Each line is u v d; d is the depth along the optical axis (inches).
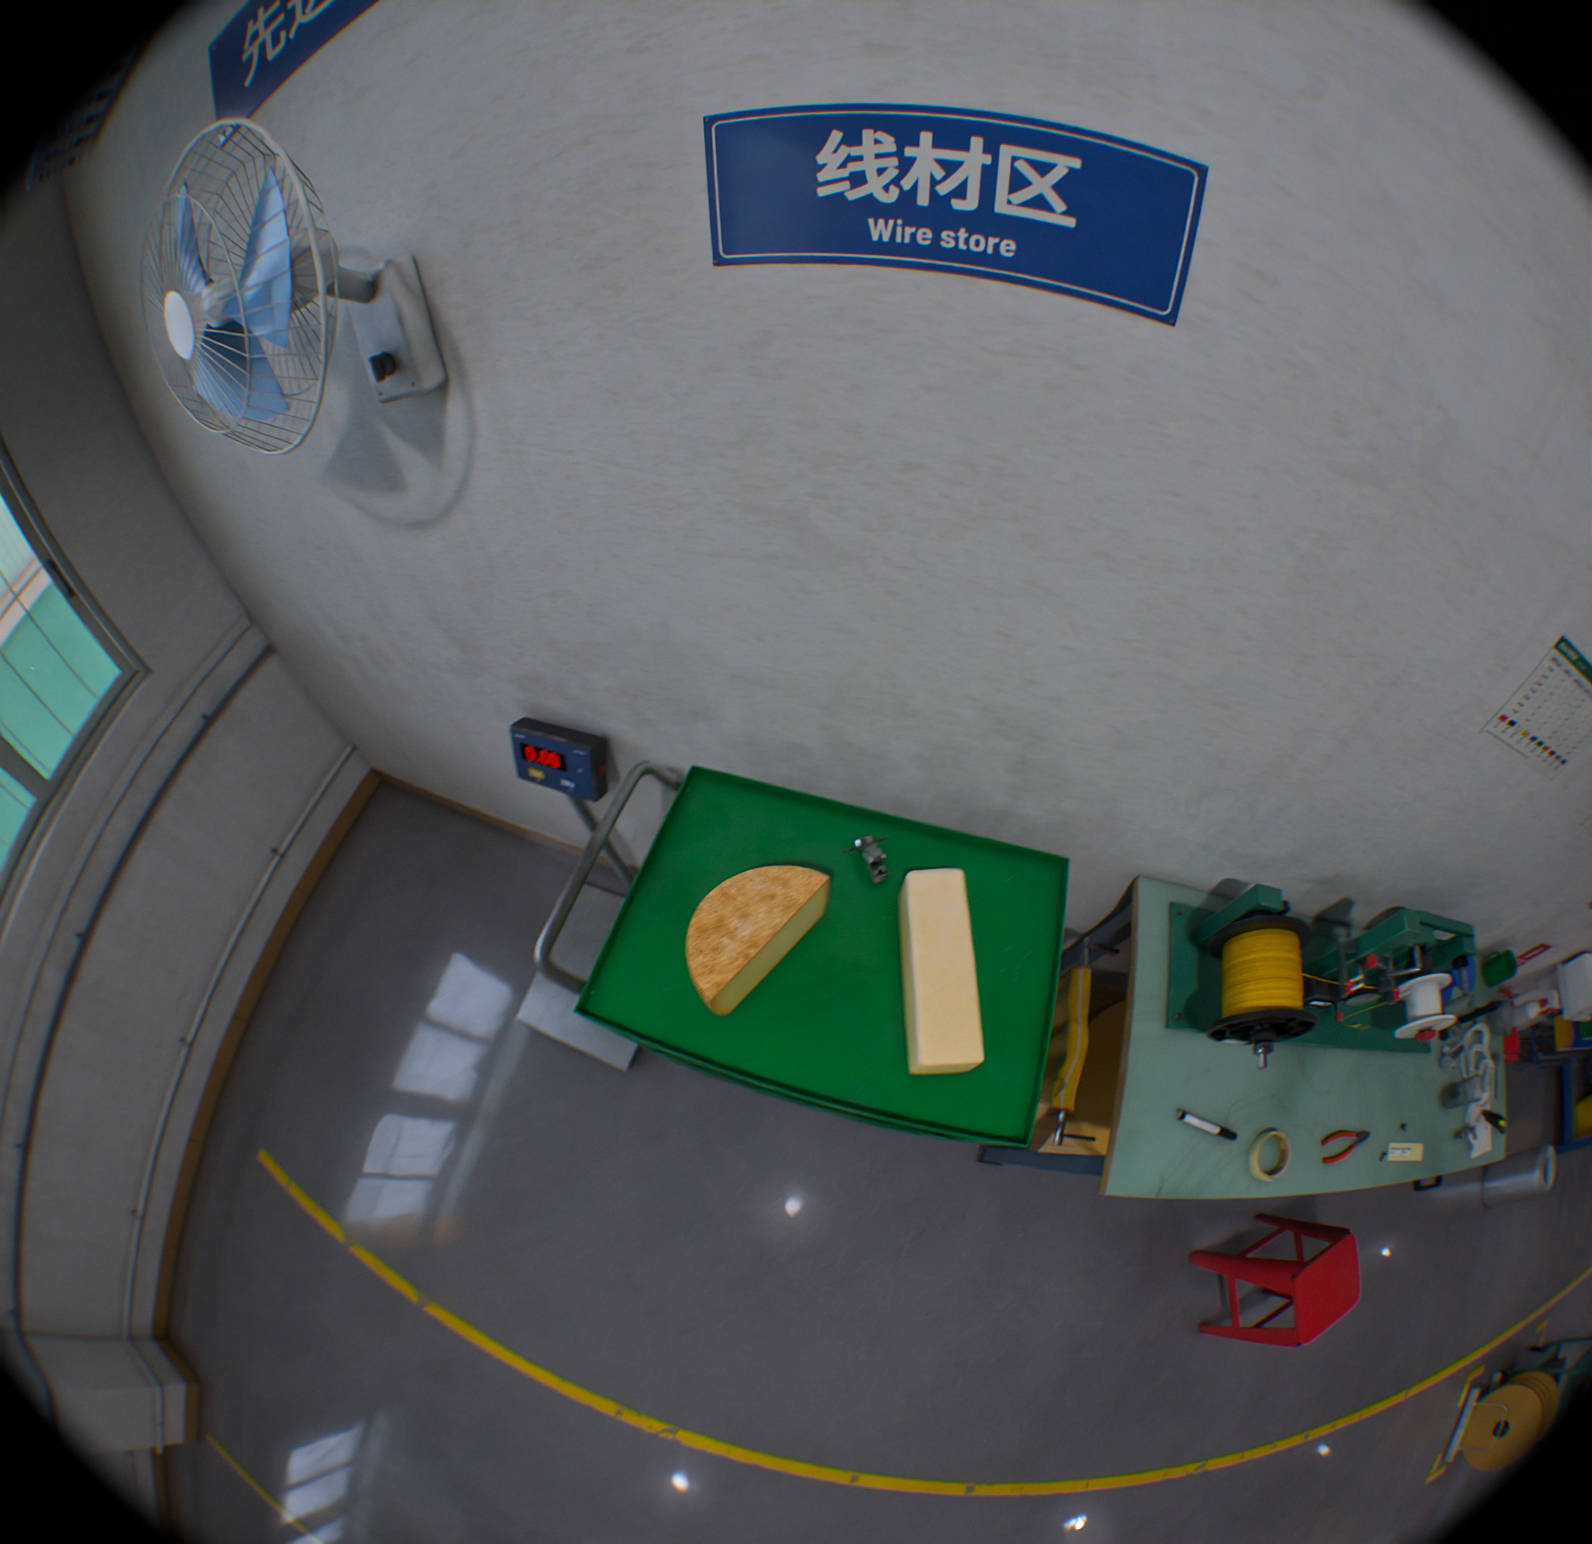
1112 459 16.97
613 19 5.74
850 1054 28.06
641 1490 25.41
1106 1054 46.94
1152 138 6.83
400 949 65.17
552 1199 48.34
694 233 13.85
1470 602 12.38
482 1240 44.08
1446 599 13.17
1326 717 21.21
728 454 21.97
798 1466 29.13
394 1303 36.30
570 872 72.90
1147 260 10.49
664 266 15.14
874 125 9.34
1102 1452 25.62
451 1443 24.77
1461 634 13.65
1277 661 20.39
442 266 15.10
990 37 5.55
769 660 32.19
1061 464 17.96
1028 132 8.24
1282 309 9.48
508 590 33.39
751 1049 28.27
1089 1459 25.33
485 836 76.06
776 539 25.17
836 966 30.99
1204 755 26.76
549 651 37.72
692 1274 44.35
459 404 21.85
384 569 34.92
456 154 10.21
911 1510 23.99
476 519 28.64
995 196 10.56
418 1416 26.23
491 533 29.37
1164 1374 31.13
